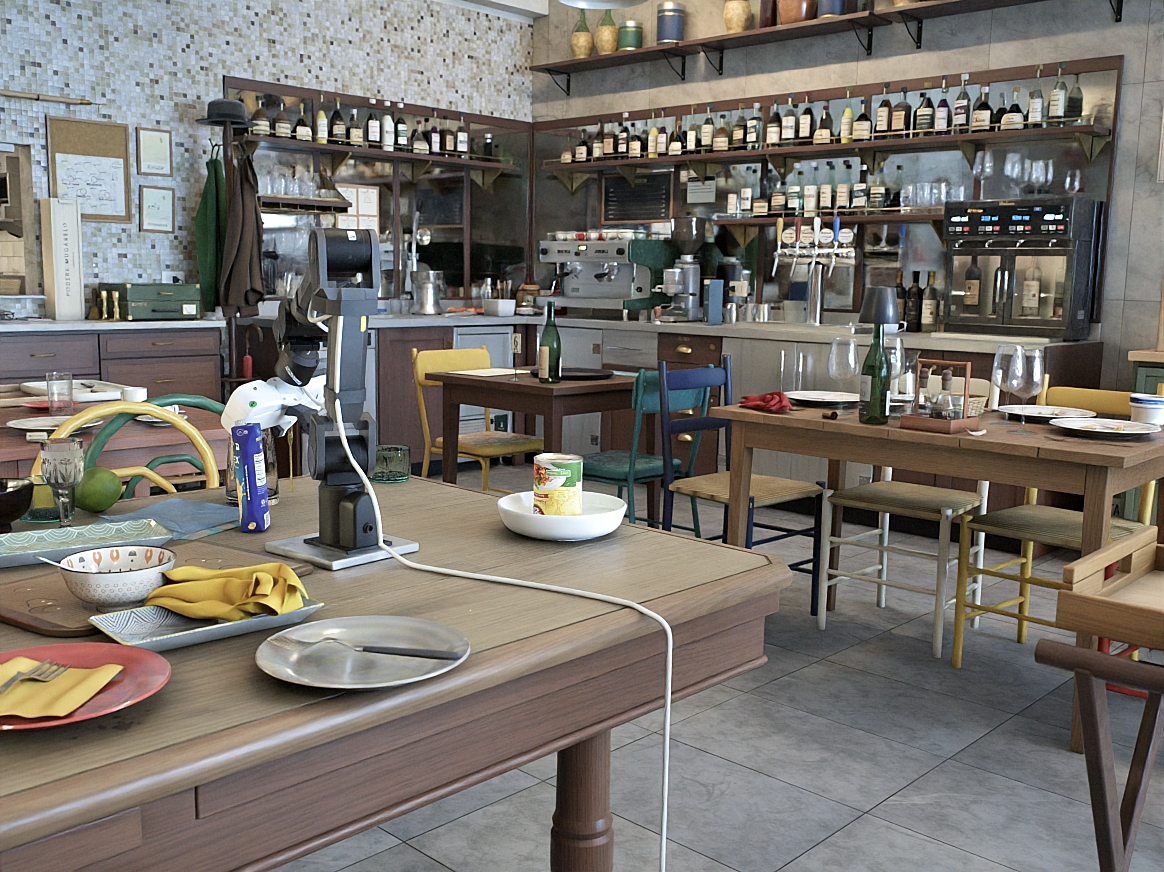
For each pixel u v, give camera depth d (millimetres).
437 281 6578
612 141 6724
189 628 1211
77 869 873
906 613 3917
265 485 1700
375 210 6539
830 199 5752
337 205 6009
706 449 5838
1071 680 3286
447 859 2220
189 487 5952
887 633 3691
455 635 1159
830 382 5290
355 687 1009
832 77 5824
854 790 2552
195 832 974
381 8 6434
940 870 2212
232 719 987
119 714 993
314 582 1423
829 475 3854
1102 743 1137
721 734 2850
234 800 982
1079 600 1143
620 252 6183
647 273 6366
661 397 3779
